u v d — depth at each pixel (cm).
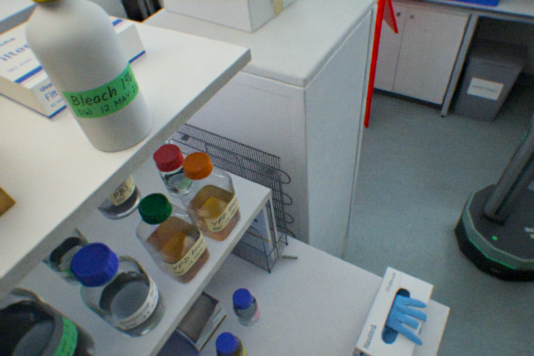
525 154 161.7
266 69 89.9
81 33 30.6
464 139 274.3
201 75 47.9
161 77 48.4
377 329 93.4
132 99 37.2
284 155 110.8
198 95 45.2
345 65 107.7
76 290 63.8
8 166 39.7
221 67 48.7
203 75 47.9
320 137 110.1
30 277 66.2
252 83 95.7
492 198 190.0
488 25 292.8
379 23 225.9
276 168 111.9
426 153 268.4
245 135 113.8
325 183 132.3
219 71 48.1
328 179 134.0
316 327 107.7
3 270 31.1
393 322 94.3
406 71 282.5
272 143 109.6
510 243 188.3
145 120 40.0
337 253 202.9
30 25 30.6
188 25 107.7
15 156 40.7
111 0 340.1
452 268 209.5
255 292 116.3
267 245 115.5
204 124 121.3
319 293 114.3
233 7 98.4
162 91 46.3
